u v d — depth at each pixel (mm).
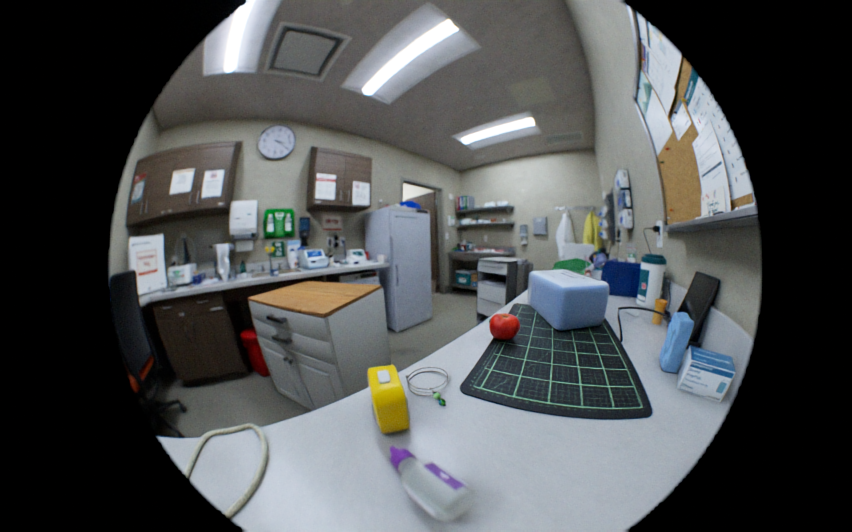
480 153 3121
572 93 1152
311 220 2001
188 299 629
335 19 407
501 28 601
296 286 1256
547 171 2814
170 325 443
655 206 461
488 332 425
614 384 176
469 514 65
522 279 1869
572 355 282
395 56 993
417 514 67
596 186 2283
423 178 3297
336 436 147
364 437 154
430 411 203
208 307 780
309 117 1586
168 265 646
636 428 87
